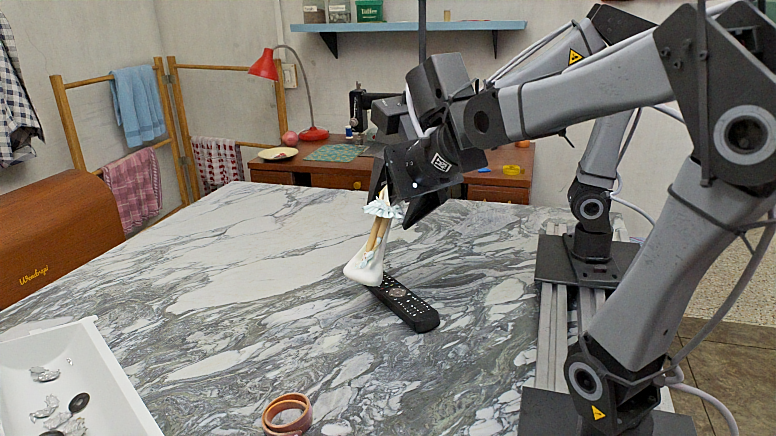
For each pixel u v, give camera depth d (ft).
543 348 2.357
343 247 3.676
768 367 6.026
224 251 3.668
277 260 3.518
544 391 2.074
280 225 4.069
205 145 7.148
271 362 2.523
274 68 5.862
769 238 1.255
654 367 1.587
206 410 2.236
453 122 1.889
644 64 1.222
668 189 1.259
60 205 4.349
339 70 6.547
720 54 1.053
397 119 2.268
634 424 1.619
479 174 5.033
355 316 2.870
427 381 2.368
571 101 1.418
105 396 2.182
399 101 2.340
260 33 6.654
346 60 6.472
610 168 2.771
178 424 2.166
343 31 6.343
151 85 6.659
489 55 5.974
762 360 6.142
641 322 1.406
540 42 2.784
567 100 1.428
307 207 4.409
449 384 2.345
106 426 2.088
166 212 7.496
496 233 3.824
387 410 2.207
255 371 2.464
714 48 1.060
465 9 5.857
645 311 1.387
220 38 6.837
